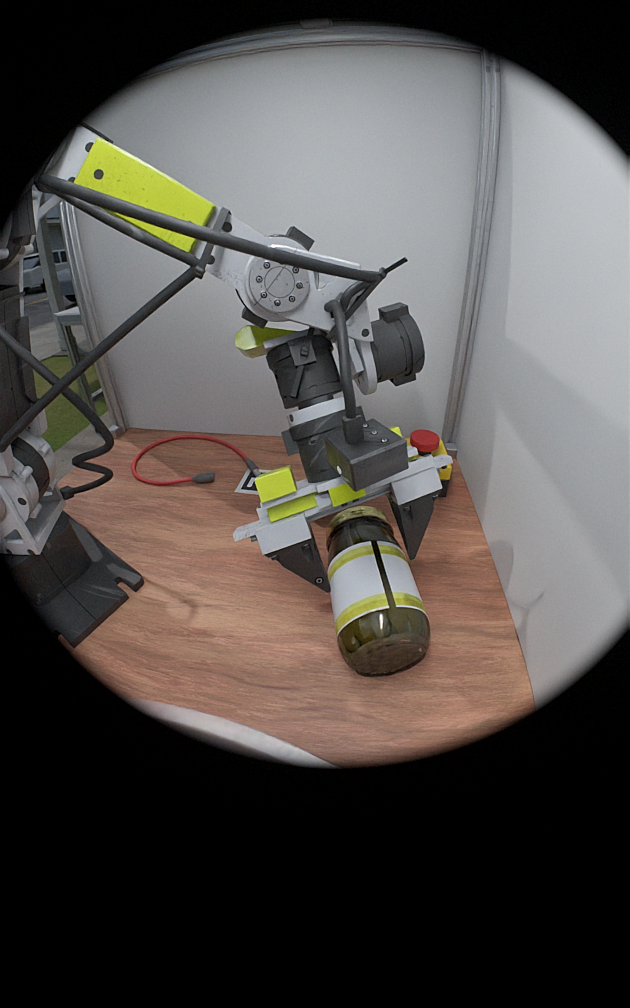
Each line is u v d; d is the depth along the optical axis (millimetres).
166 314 509
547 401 265
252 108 376
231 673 251
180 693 230
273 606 310
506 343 353
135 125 389
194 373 551
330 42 328
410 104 361
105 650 253
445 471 429
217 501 444
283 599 318
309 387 267
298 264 179
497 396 374
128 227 174
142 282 489
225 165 409
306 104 370
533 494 279
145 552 362
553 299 257
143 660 252
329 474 262
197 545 376
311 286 227
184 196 185
